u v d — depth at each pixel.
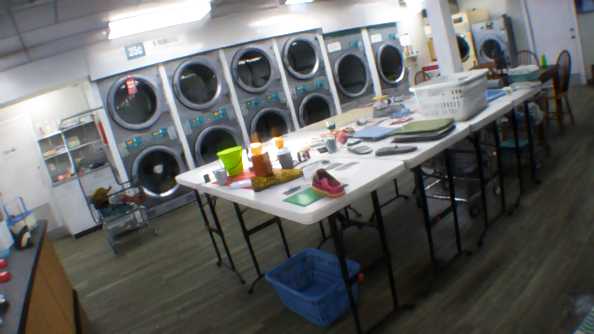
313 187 1.628
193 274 3.075
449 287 1.993
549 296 1.613
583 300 1.482
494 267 2.020
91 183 5.170
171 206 5.215
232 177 2.285
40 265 1.714
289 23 5.955
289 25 5.957
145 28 4.163
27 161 5.074
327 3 6.358
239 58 5.646
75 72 4.274
